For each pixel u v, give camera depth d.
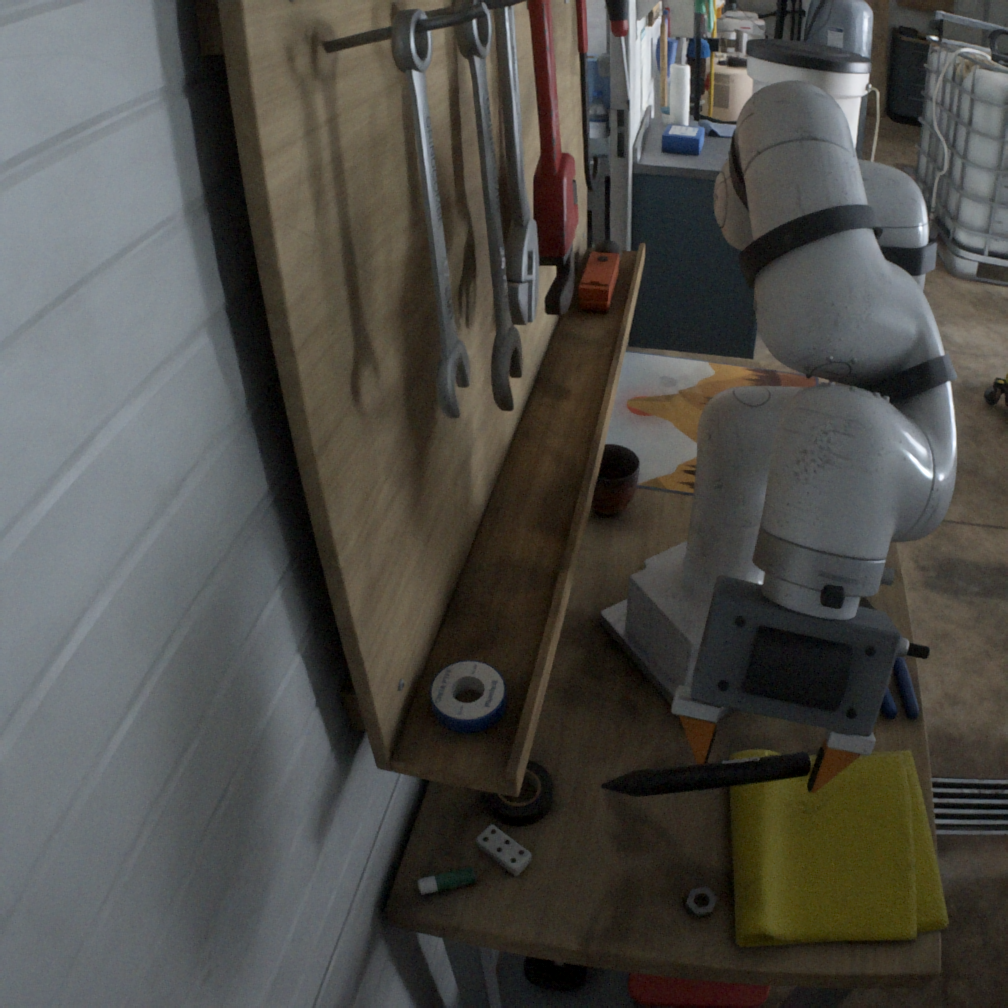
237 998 0.380
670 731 0.752
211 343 0.329
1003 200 3.379
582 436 0.818
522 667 0.591
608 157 2.285
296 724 0.450
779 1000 1.219
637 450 1.112
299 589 0.442
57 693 0.247
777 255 0.429
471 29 0.379
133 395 0.282
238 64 0.269
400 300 0.464
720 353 2.539
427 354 0.525
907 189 0.522
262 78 0.279
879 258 0.425
